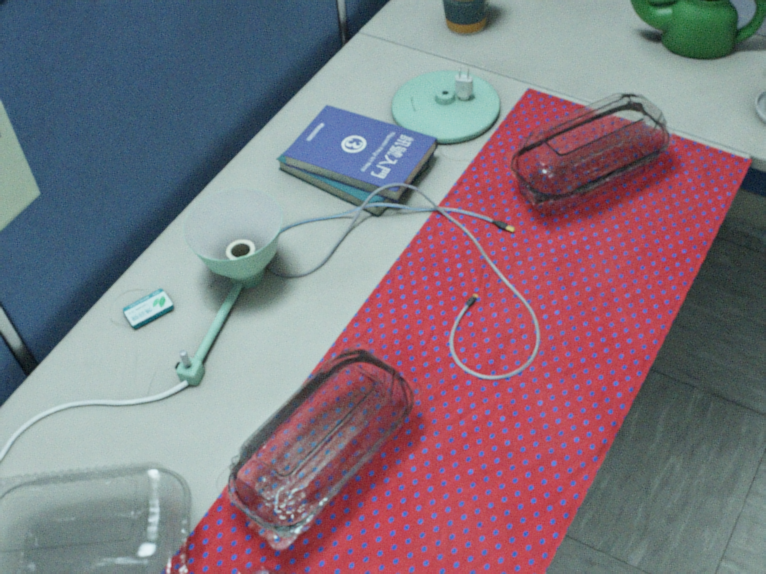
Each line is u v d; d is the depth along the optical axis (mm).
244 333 1224
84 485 1096
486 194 1356
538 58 1546
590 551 1813
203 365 1195
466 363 1179
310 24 1522
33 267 1170
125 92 1200
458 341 1200
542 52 1555
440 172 1389
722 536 1818
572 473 1081
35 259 1168
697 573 1775
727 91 1480
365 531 1048
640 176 1367
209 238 1251
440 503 1065
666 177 1364
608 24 1598
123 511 1074
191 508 1074
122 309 1242
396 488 1079
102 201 1242
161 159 1319
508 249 1291
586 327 1206
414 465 1096
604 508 1867
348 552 1033
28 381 1191
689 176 1364
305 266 1289
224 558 1034
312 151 1366
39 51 1044
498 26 1604
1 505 1083
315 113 1483
